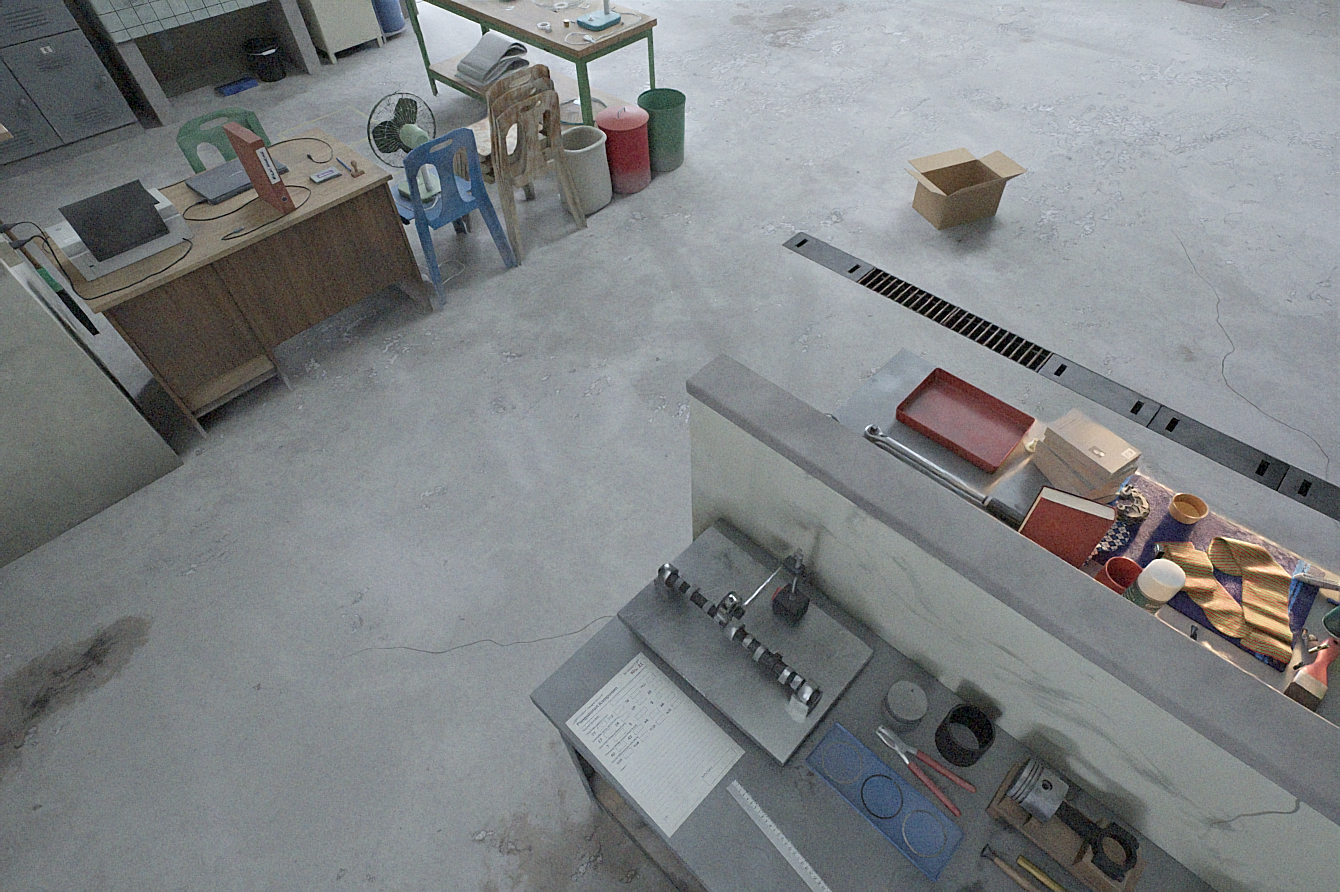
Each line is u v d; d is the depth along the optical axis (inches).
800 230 158.35
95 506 112.04
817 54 218.84
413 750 88.47
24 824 84.45
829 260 151.11
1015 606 46.94
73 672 96.16
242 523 111.08
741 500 64.95
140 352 107.37
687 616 60.53
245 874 80.32
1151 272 146.19
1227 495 110.25
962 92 200.24
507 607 100.82
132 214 100.88
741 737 56.28
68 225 102.87
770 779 54.23
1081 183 168.47
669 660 58.07
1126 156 175.90
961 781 53.36
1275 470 113.19
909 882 49.69
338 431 123.02
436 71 198.63
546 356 133.91
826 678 56.78
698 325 138.55
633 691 58.83
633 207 165.81
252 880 79.93
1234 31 221.65
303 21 208.82
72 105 181.32
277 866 80.72
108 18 177.72
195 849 82.09
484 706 91.83
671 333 137.23
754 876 50.13
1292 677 58.40
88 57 178.97
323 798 85.15
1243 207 160.39
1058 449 68.94
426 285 148.77
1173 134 182.25
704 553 64.45
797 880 49.92
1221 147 177.44
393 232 128.23
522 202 168.39
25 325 93.72
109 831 83.61
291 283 119.23
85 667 96.56
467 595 102.17
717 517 70.35
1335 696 57.39
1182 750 43.75
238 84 209.65
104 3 175.90
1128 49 215.84
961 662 55.05
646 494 112.94
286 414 125.91
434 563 105.69
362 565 105.73
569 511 111.18
